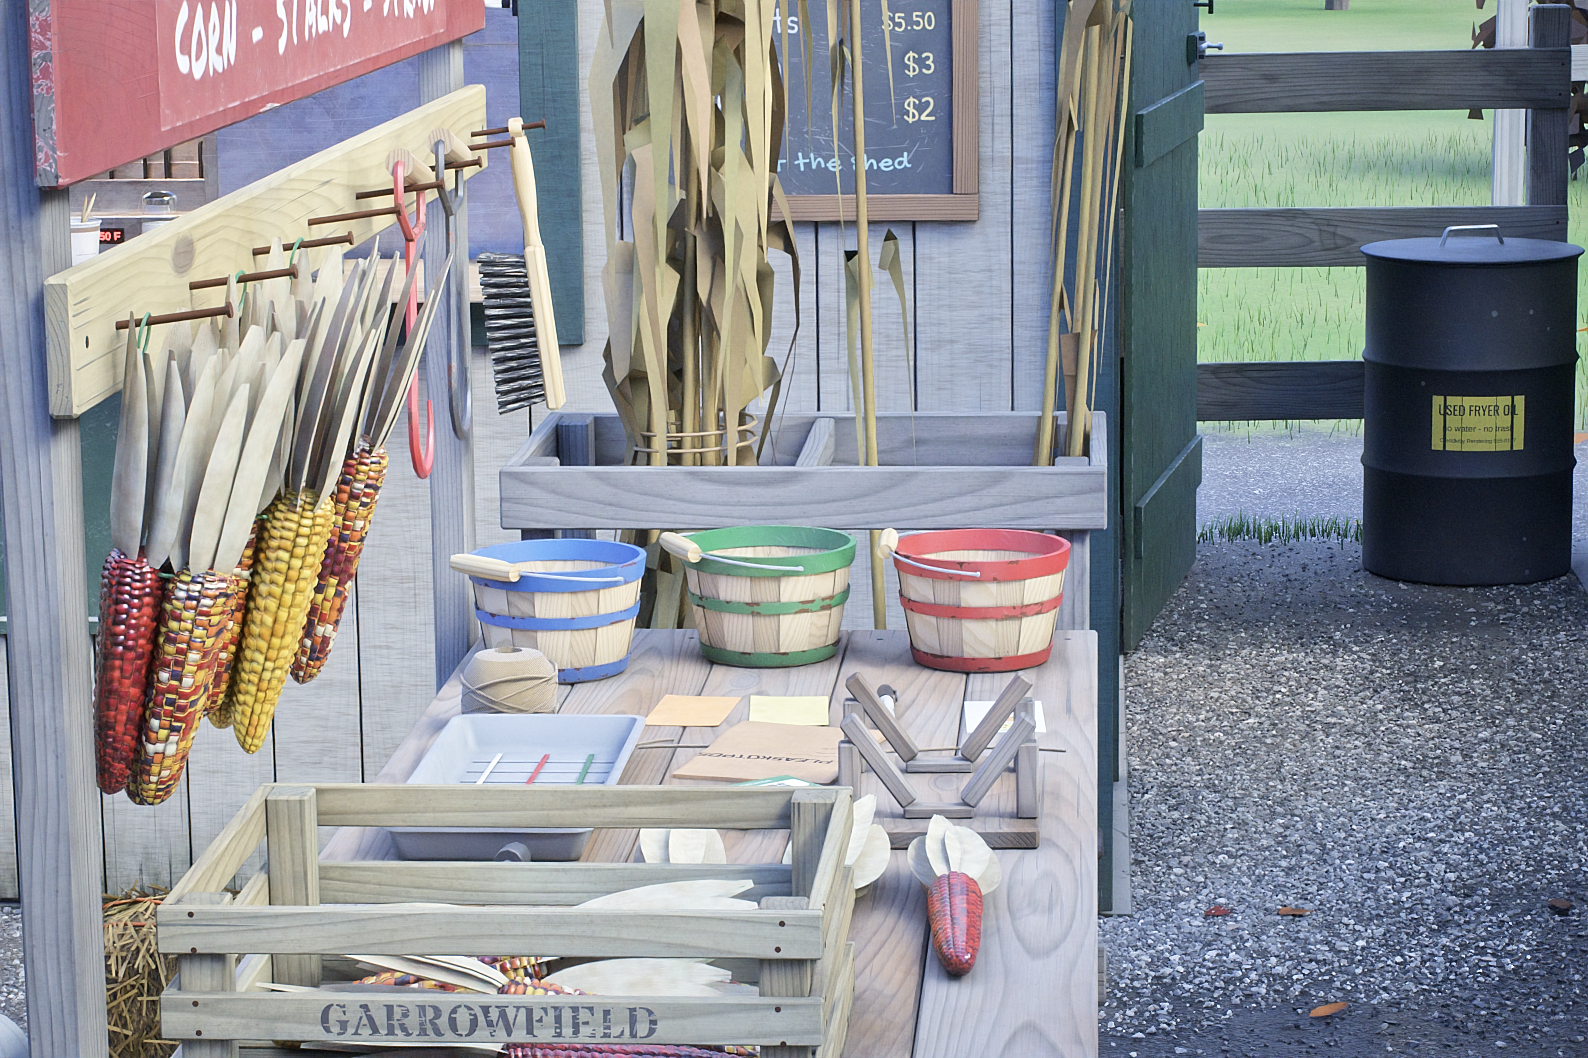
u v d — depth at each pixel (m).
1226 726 7.463
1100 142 4.415
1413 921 6.155
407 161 3.350
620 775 3.459
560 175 6.029
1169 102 8.225
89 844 2.578
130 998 4.604
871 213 6.004
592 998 2.580
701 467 4.402
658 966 2.767
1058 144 4.533
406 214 3.356
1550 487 8.748
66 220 2.519
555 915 2.569
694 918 2.563
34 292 2.477
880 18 5.958
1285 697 7.674
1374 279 8.781
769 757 3.624
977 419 4.766
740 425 4.678
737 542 4.144
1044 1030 2.829
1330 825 6.735
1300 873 6.438
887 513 4.387
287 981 2.903
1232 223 9.156
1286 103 9.097
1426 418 8.700
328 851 3.339
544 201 6.038
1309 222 9.142
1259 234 9.156
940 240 6.026
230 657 2.799
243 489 2.551
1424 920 6.161
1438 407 8.682
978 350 6.053
